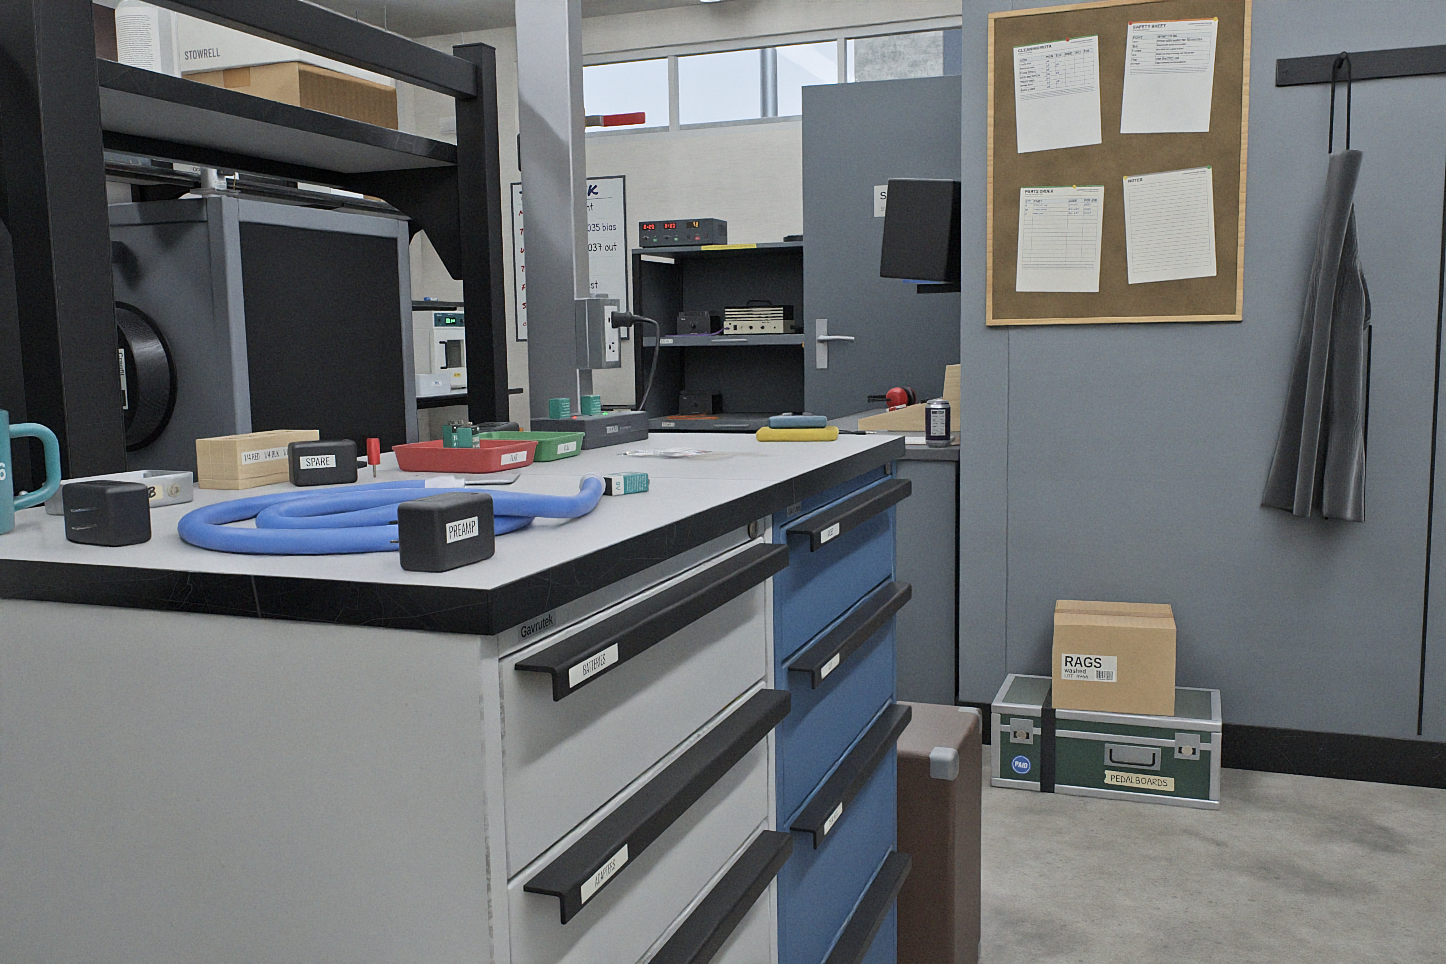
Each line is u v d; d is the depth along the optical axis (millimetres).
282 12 1482
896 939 1847
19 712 887
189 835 844
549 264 1939
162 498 1132
